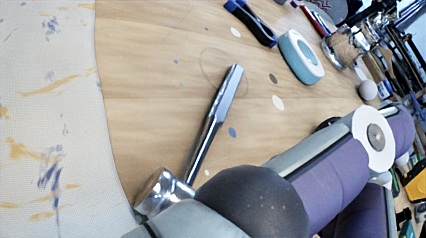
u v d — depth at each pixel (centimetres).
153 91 27.8
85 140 20.6
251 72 41.3
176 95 29.5
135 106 25.5
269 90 42.1
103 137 21.8
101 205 18.9
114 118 23.5
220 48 39.3
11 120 16.9
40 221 15.2
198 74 33.4
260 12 56.7
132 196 21.1
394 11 57.7
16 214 14.2
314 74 49.1
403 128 6.3
